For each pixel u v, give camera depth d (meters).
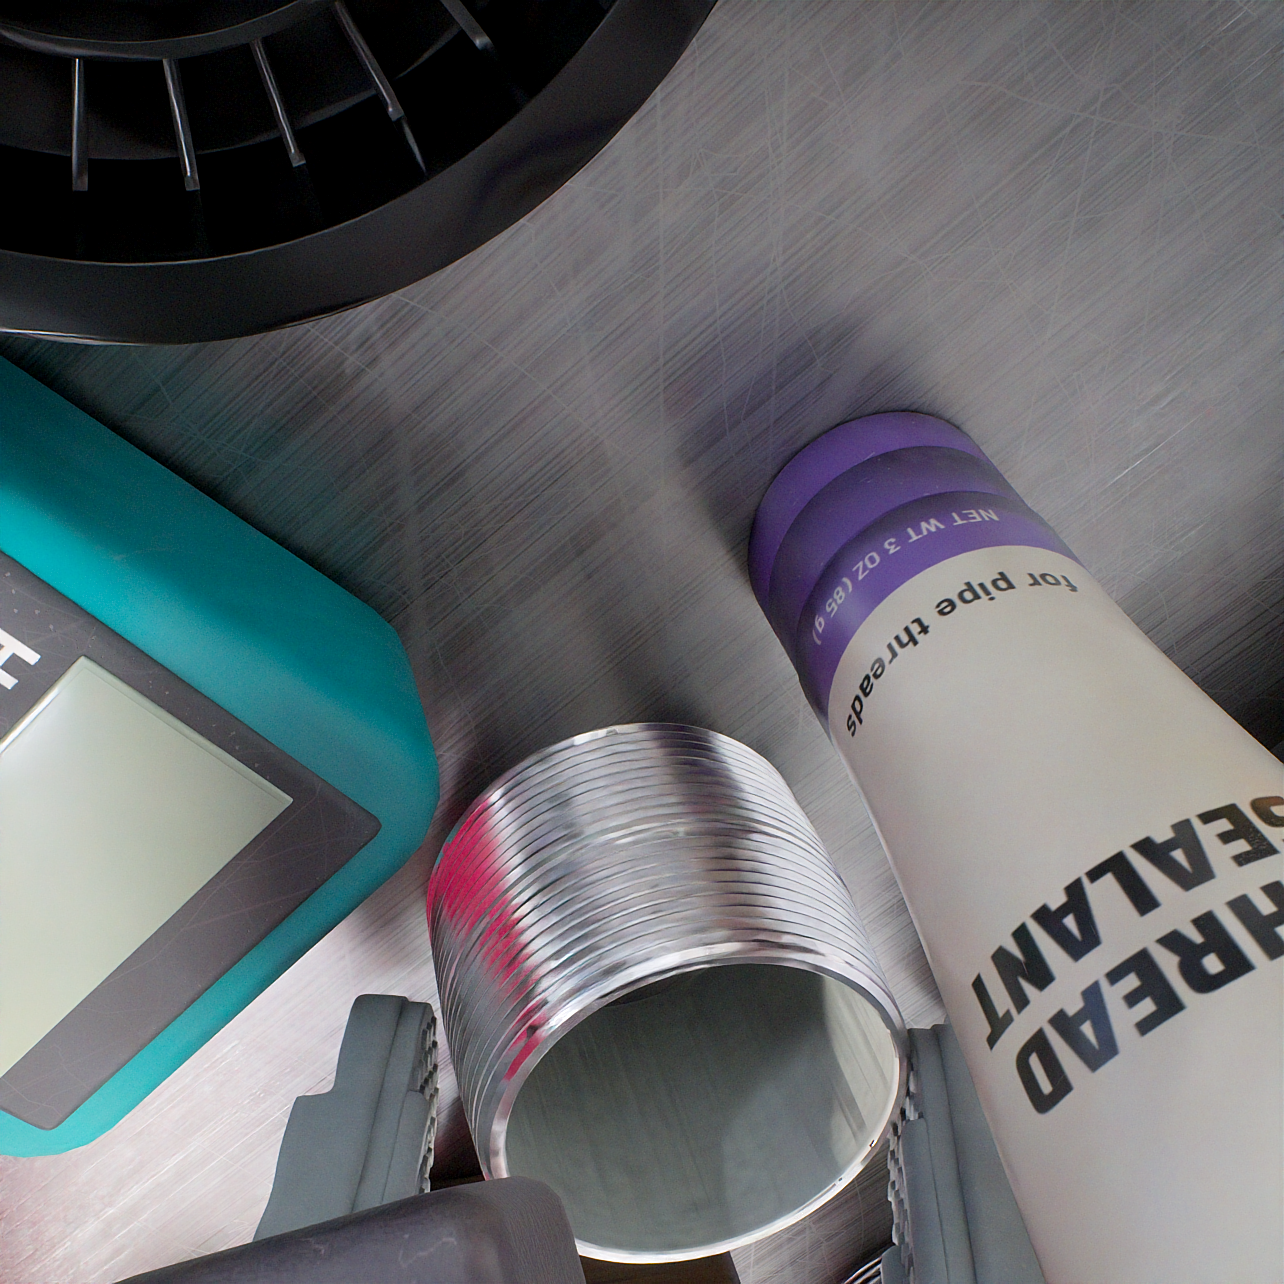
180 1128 0.291
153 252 0.166
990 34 0.208
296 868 0.218
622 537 0.239
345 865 0.221
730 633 0.253
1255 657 0.276
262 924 0.223
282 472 0.223
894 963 0.302
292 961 0.231
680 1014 0.290
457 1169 0.311
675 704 0.259
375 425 0.222
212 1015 0.232
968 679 0.195
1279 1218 0.156
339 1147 0.225
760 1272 0.349
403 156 0.172
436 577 0.237
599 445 0.230
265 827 0.213
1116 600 0.264
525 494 0.232
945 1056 0.242
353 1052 0.242
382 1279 0.089
